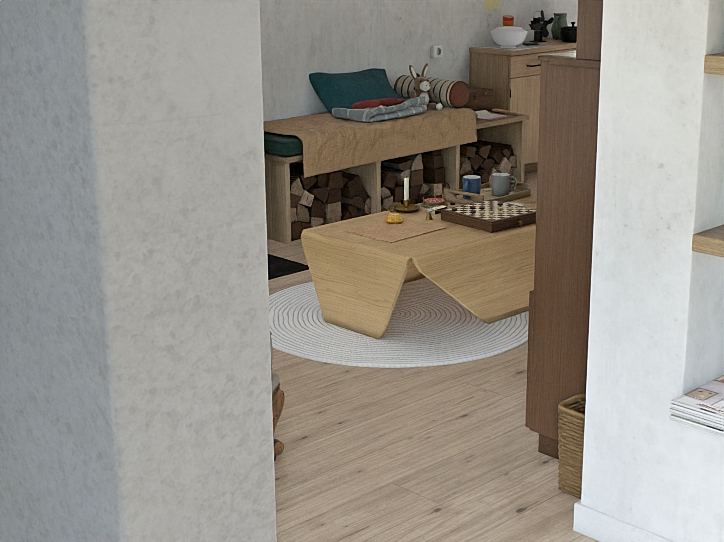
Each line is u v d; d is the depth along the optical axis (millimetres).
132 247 323
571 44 7763
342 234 4874
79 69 307
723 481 2895
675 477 2994
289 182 6099
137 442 337
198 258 339
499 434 3868
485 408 4075
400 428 3921
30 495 378
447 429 3910
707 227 2861
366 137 6338
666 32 2767
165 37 317
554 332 3575
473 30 7626
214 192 338
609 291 3028
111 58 308
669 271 2889
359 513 3362
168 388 341
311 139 6086
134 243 323
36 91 325
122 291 324
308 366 4474
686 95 2762
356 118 6424
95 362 331
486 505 3400
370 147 6377
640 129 2869
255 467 370
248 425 364
